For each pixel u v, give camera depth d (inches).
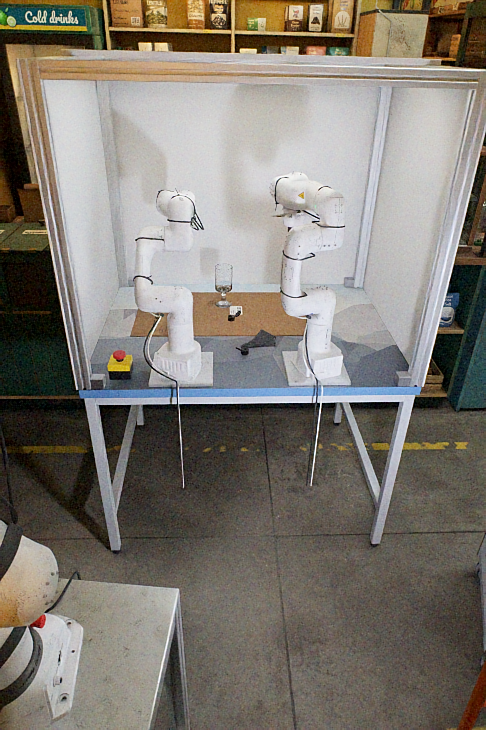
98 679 34.46
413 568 78.78
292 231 56.58
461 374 110.17
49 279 93.41
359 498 90.83
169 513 86.95
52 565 25.85
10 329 98.45
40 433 103.83
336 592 75.01
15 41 124.03
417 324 66.58
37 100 46.29
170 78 45.90
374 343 74.61
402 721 60.67
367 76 46.90
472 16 173.58
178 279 91.01
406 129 69.83
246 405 112.20
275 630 69.90
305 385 64.95
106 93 73.79
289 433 105.67
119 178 81.53
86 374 61.83
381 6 143.09
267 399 65.60
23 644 29.10
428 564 79.45
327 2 142.11
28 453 98.72
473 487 93.73
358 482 94.18
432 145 61.41
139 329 76.26
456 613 72.58
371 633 69.83
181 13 142.09
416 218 66.61
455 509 89.13
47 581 25.14
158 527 84.37
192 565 78.36
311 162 81.71
